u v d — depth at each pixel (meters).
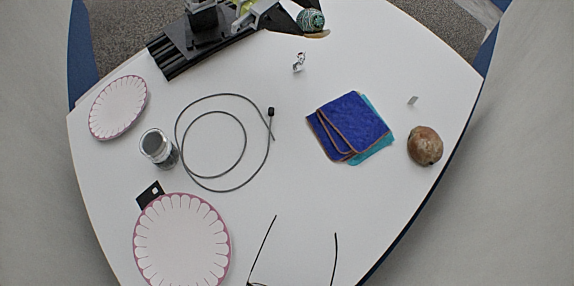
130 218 0.391
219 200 0.427
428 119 0.549
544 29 0.376
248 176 0.453
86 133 0.465
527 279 0.123
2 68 0.235
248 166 0.462
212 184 0.440
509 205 0.264
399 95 0.576
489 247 0.246
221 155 0.468
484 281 0.200
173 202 0.401
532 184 0.226
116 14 2.137
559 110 0.212
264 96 0.540
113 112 0.490
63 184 0.478
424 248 0.455
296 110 0.528
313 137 0.500
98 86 0.540
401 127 0.530
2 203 0.167
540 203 0.181
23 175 0.285
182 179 0.439
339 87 0.568
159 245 0.369
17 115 0.317
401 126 0.531
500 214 0.275
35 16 0.493
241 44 0.620
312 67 0.593
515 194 0.263
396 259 0.537
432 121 0.548
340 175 0.466
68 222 0.409
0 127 0.219
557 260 0.090
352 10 0.753
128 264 0.348
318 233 0.413
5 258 0.112
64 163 0.540
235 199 0.431
